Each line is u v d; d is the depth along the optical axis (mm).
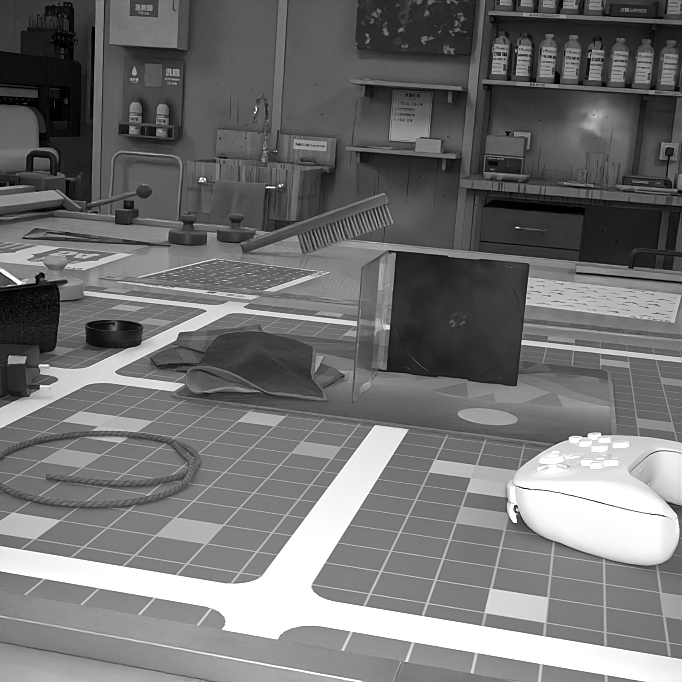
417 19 5461
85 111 9083
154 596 582
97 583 593
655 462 755
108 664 510
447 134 5601
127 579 600
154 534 665
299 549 658
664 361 1278
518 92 5484
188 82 5855
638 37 5310
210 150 5899
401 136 5646
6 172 7554
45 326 1092
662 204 4747
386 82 5375
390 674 491
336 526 699
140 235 2099
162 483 754
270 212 5298
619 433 960
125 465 785
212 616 564
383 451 861
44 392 960
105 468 776
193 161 5435
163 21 5650
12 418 878
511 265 1073
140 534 663
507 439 910
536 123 5492
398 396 1024
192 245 2004
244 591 596
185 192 5975
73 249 1845
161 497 723
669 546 658
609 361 1257
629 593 629
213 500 729
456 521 722
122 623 521
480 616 586
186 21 5746
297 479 782
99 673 501
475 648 550
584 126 5443
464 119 5568
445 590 615
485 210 4990
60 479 742
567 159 5491
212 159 5703
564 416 995
